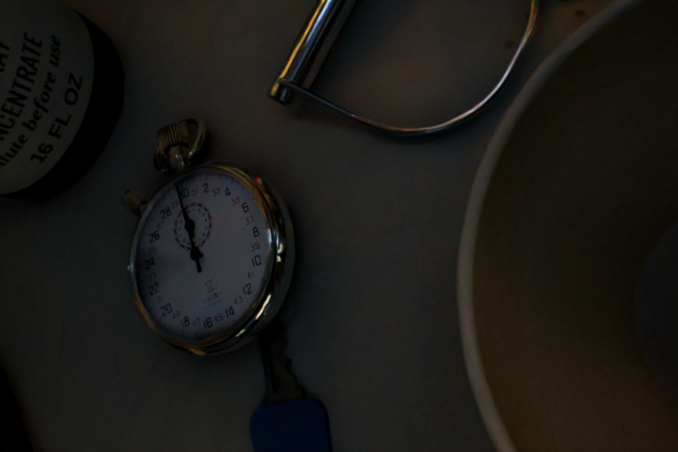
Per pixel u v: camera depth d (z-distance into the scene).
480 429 0.175
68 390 0.229
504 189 0.121
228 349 0.195
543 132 0.124
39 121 0.211
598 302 0.153
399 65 0.203
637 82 0.129
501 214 0.122
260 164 0.215
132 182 0.234
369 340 0.192
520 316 0.129
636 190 0.151
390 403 0.186
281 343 0.199
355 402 0.190
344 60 0.210
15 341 0.243
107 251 0.233
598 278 0.153
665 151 0.147
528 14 0.190
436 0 0.202
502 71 0.190
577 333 0.146
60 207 0.245
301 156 0.210
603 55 0.119
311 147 0.209
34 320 0.241
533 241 0.134
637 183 0.150
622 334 0.157
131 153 0.237
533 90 0.114
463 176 0.189
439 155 0.193
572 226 0.144
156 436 0.213
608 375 0.148
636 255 0.160
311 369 0.197
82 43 0.224
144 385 0.218
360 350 0.192
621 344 0.156
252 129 0.219
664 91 0.133
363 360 0.191
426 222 0.191
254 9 0.227
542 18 0.189
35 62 0.204
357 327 0.194
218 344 0.194
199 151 0.225
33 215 0.250
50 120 0.214
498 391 0.112
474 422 0.176
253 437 0.197
